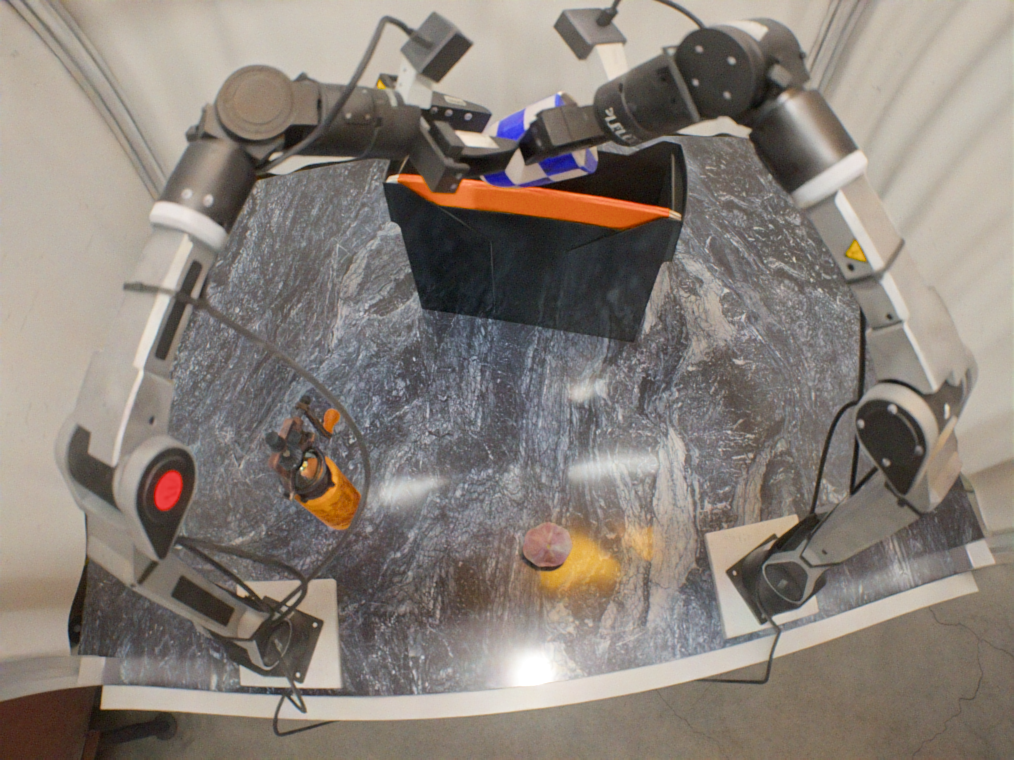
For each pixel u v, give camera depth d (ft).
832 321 2.729
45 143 2.121
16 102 1.988
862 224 0.888
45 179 2.084
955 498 2.226
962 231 2.148
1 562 1.712
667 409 2.510
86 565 4.844
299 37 2.519
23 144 1.976
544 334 2.709
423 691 1.966
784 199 3.172
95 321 2.522
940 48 2.061
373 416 2.524
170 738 4.061
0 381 1.785
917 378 0.912
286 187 3.288
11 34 1.974
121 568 0.979
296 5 2.336
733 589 2.083
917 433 0.912
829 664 4.314
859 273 0.940
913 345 0.885
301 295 2.863
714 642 2.019
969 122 2.006
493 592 2.153
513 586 2.163
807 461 2.366
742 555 2.148
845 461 2.355
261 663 1.560
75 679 1.804
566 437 2.458
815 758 3.912
